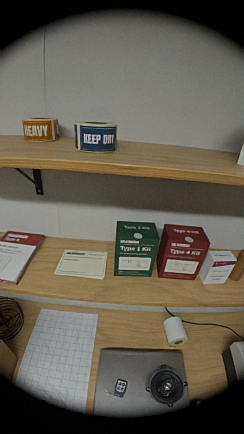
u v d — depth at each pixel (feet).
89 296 1.528
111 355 2.178
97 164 0.916
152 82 1.351
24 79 1.338
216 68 1.266
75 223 2.077
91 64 1.291
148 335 2.611
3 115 1.485
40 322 2.627
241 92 1.343
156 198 1.884
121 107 1.456
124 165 0.915
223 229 2.067
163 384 1.766
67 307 2.908
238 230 2.070
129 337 2.569
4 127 1.541
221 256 1.606
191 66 1.274
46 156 0.945
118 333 2.611
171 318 2.597
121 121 1.514
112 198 1.897
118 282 1.679
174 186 1.809
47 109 1.468
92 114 1.489
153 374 1.876
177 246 1.540
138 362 2.122
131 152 1.170
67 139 1.447
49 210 1.995
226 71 1.270
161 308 2.931
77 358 2.249
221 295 1.610
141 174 0.938
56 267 1.772
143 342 2.516
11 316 2.638
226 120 1.471
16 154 0.958
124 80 1.350
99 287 1.616
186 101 1.413
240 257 1.653
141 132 1.556
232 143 1.569
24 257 1.753
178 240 1.510
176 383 1.798
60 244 2.069
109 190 1.851
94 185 1.826
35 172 1.748
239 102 1.386
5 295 2.928
